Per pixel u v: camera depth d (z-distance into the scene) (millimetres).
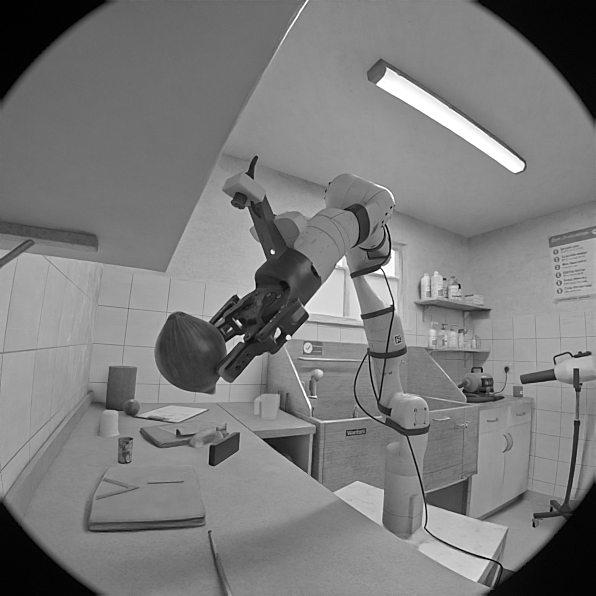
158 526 494
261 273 359
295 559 446
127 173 178
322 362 2090
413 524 666
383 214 436
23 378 540
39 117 124
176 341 276
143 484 622
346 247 408
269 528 534
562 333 2229
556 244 2334
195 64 102
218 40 92
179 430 989
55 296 727
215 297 1831
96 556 388
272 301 338
